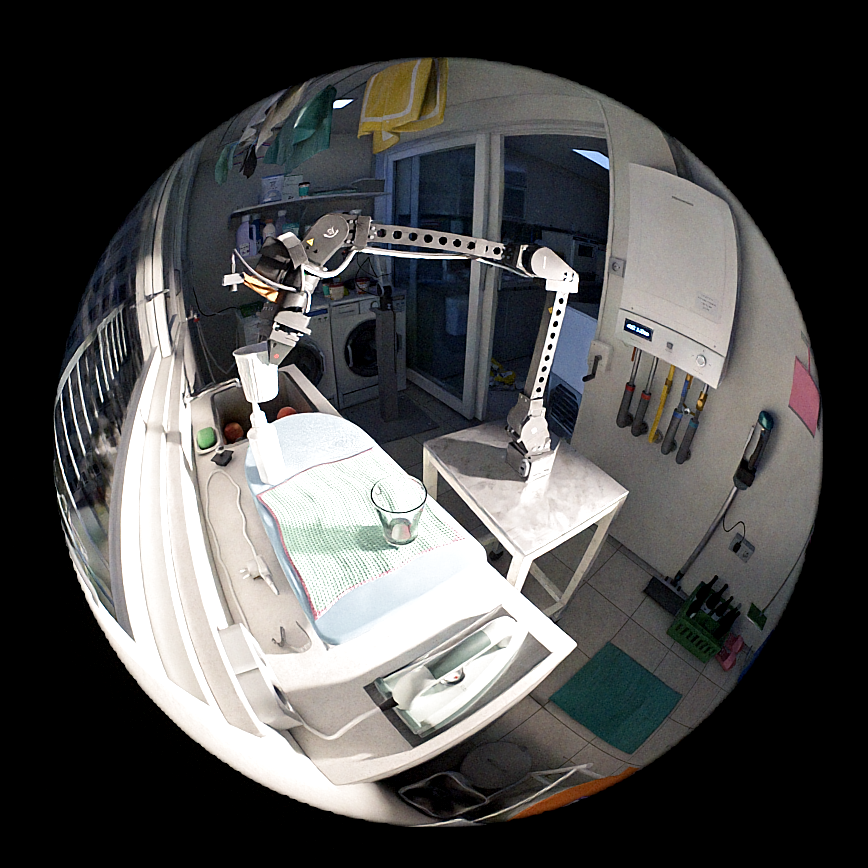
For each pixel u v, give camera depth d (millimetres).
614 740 789
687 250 772
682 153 511
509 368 3475
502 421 1160
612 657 1156
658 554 1501
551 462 927
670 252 833
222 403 1185
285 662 439
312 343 2262
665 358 1008
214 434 910
